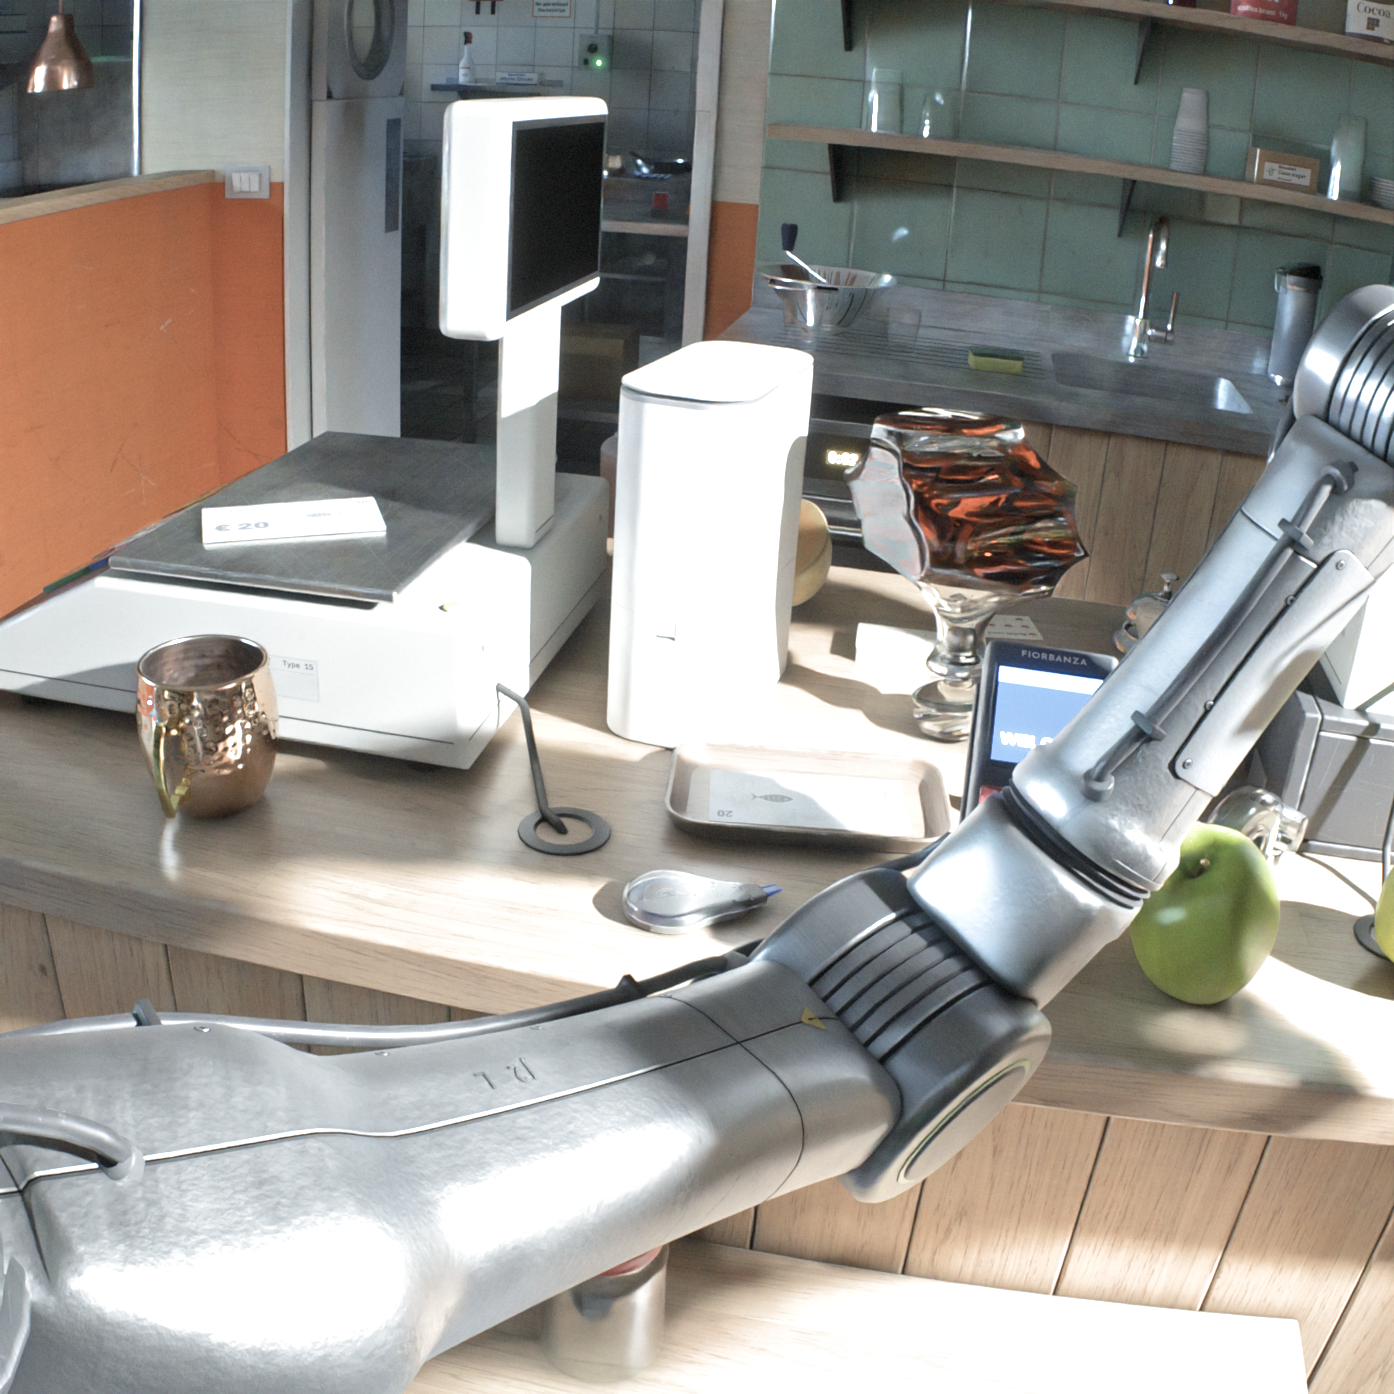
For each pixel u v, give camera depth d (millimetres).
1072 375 2762
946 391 2352
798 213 2861
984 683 810
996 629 1283
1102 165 2490
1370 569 501
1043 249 2785
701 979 526
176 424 3153
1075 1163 796
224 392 3305
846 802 962
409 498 1090
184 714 852
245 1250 278
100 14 4912
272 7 2890
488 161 839
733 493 950
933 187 2781
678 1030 448
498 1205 350
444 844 893
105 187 2689
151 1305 254
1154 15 2351
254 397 3294
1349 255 2641
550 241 953
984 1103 521
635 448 950
